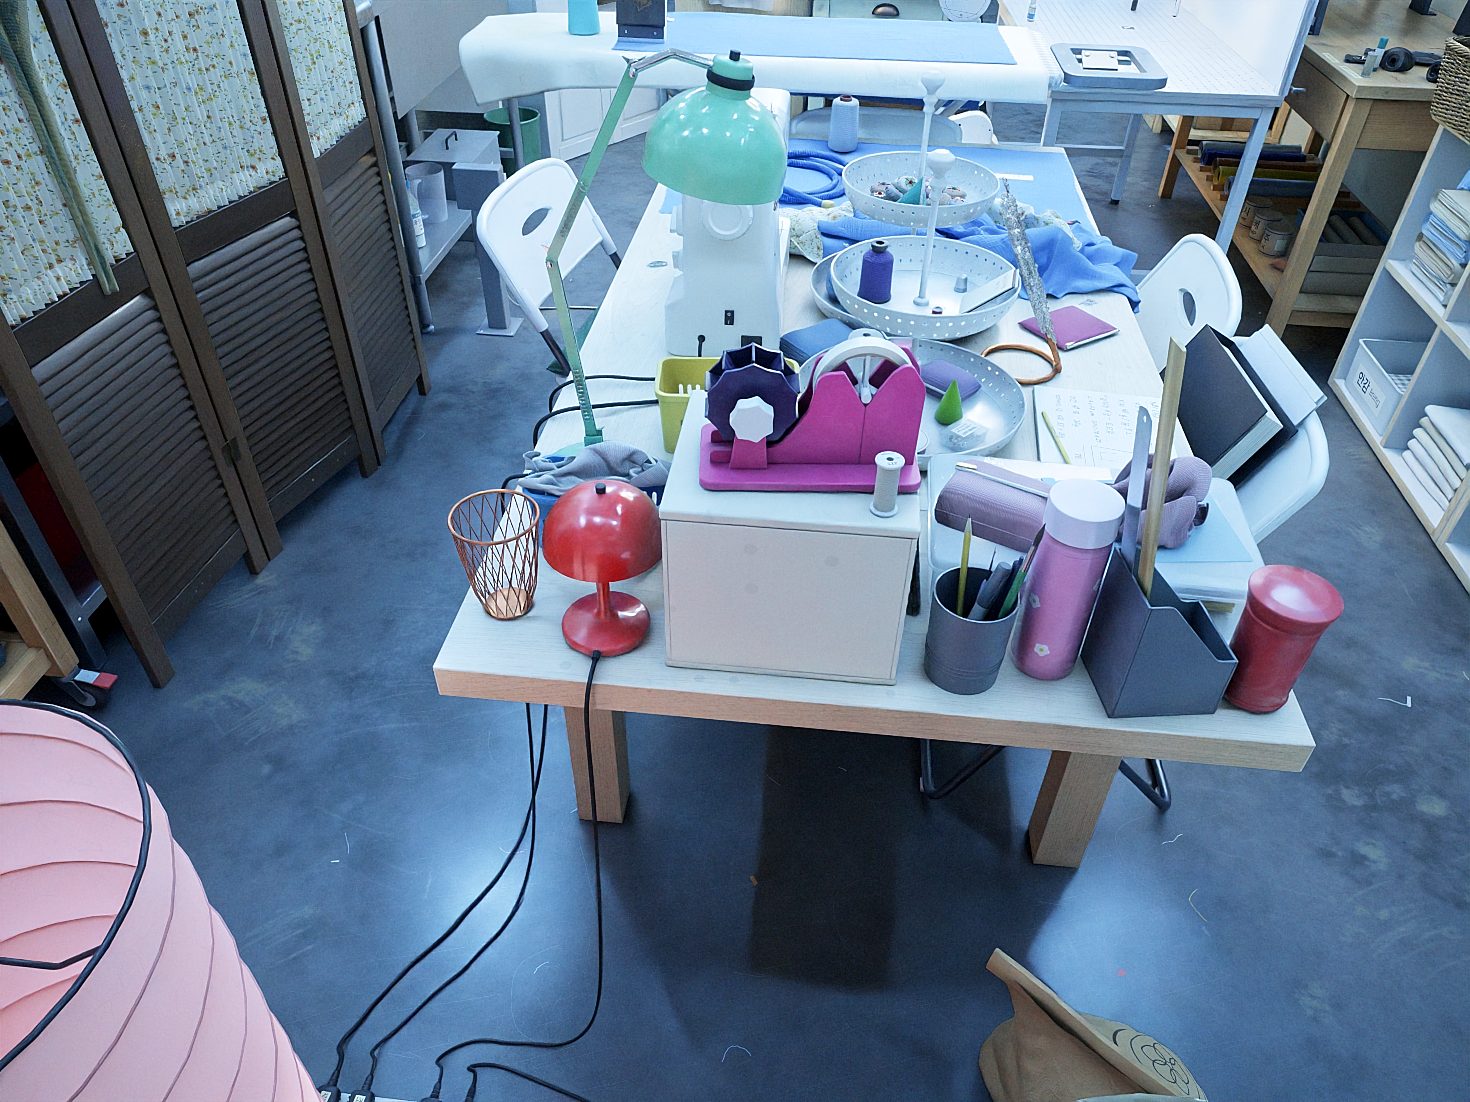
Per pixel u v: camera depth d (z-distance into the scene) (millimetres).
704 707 1061
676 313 1527
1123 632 986
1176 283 1912
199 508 2084
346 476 2600
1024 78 2280
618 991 1570
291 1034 1511
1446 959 1632
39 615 1834
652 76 2343
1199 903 1702
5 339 1572
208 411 2060
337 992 1561
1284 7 2781
